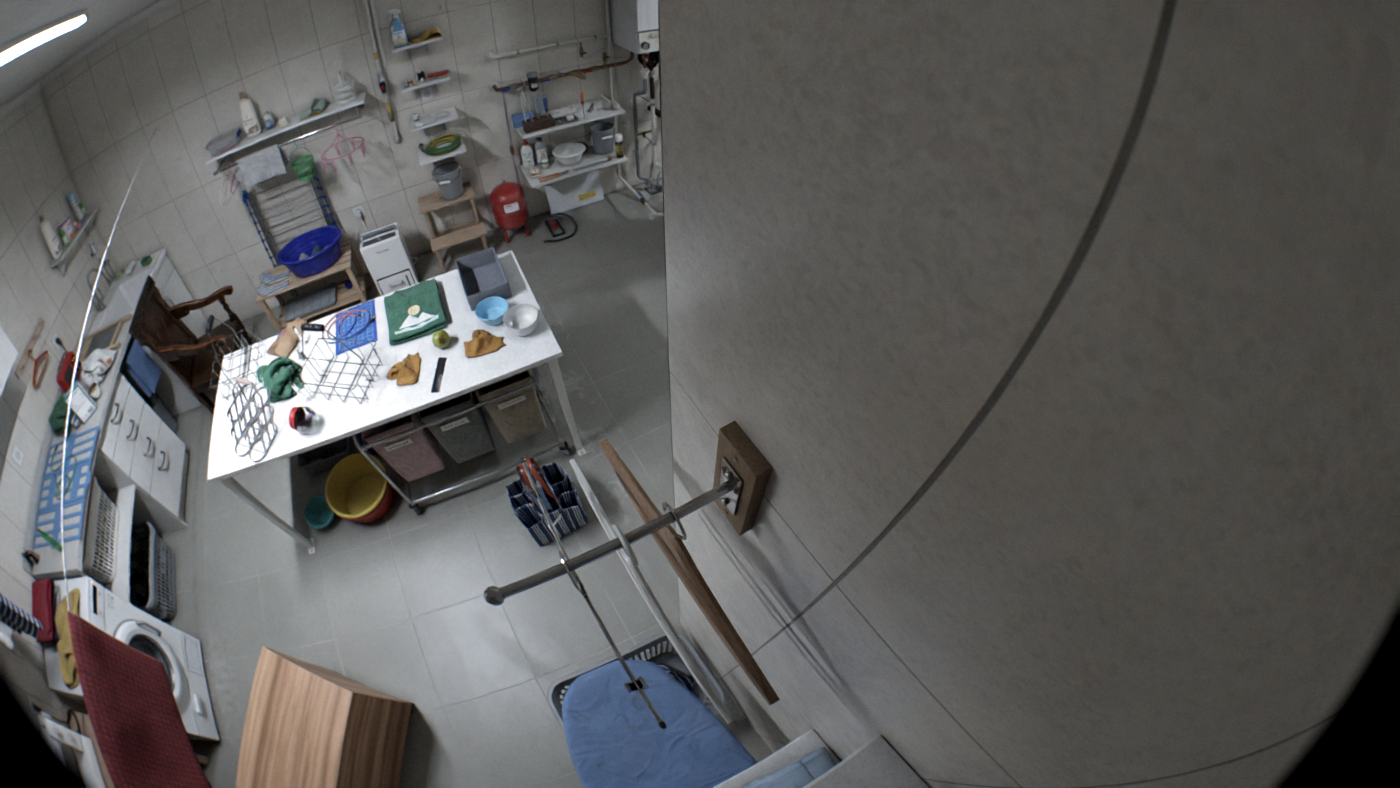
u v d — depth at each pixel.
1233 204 0.078
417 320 1.961
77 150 1.507
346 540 1.824
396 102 2.963
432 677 1.376
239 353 1.753
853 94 0.206
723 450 0.448
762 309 0.339
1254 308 0.075
